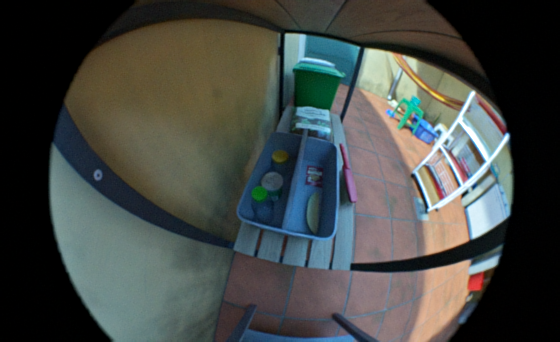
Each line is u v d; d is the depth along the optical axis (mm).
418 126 1135
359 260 528
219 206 380
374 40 199
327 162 519
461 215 536
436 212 625
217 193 357
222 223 413
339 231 402
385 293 394
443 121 1147
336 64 1800
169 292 147
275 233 401
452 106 588
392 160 926
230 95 296
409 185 783
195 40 106
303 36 1473
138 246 105
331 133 557
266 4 91
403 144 1096
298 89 784
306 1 73
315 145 494
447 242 442
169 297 141
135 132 92
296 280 494
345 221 421
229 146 374
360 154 931
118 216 77
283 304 427
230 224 482
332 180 414
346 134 1064
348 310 382
